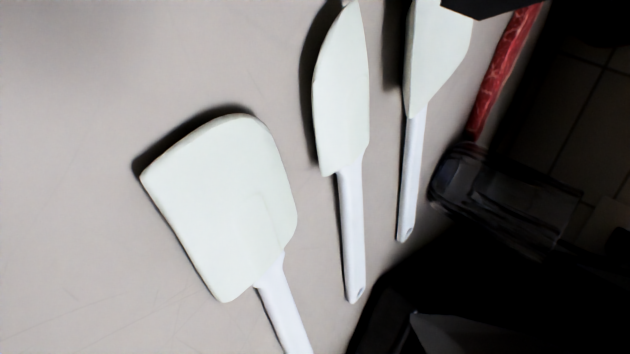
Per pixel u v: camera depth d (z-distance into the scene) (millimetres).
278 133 191
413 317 89
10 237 119
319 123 195
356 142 219
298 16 168
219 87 153
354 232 286
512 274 518
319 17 177
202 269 182
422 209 424
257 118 167
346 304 372
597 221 595
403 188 335
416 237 454
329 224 274
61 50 107
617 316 480
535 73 549
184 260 180
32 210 120
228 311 225
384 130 275
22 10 97
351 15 177
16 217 117
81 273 142
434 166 392
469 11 97
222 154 157
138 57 124
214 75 148
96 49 114
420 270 443
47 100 110
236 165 165
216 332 225
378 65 232
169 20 126
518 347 74
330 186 252
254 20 151
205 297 204
